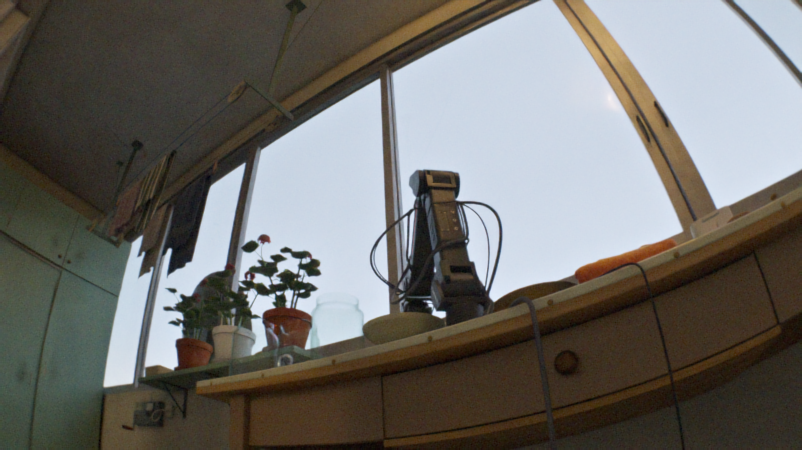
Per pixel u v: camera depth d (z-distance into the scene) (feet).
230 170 8.563
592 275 1.671
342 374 2.006
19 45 5.229
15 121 7.361
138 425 6.029
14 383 5.482
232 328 4.887
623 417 2.063
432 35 6.460
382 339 2.274
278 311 4.449
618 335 1.487
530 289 2.777
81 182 9.501
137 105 7.776
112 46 6.487
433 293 2.332
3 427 4.769
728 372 1.521
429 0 6.548
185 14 6.286
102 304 8.253
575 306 1.511
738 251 1.253
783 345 1.879
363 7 6.613
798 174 2.483
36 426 5.494
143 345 7.538
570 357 1.478
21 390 5.569
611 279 1.470
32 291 6.699
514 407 1.590
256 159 7.874
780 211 1.125
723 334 1.217
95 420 6.855
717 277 1.328
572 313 1.528
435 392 1.822
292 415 2.196
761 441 1.816
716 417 2.160
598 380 1.449
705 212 2.997
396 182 5.478
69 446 5.971
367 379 2.053
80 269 8.016
